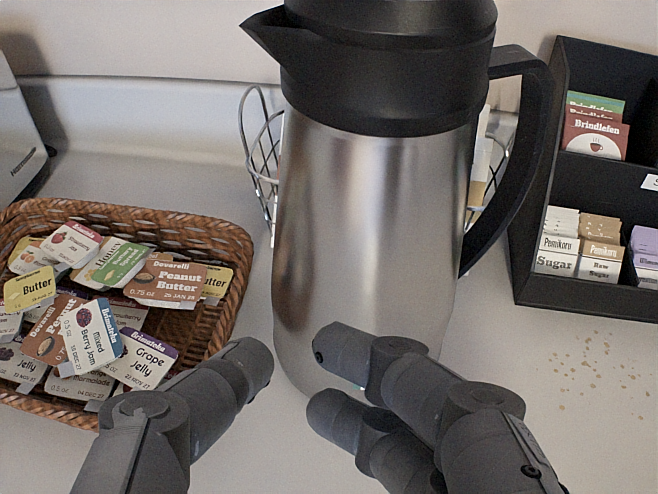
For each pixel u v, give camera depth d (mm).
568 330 396
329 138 199
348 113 183
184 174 543
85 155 573
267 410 344
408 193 209
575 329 396
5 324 349
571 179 388
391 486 113
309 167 216
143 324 389
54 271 391
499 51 231
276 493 300
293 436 330
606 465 309
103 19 466
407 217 218
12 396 287
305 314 279
